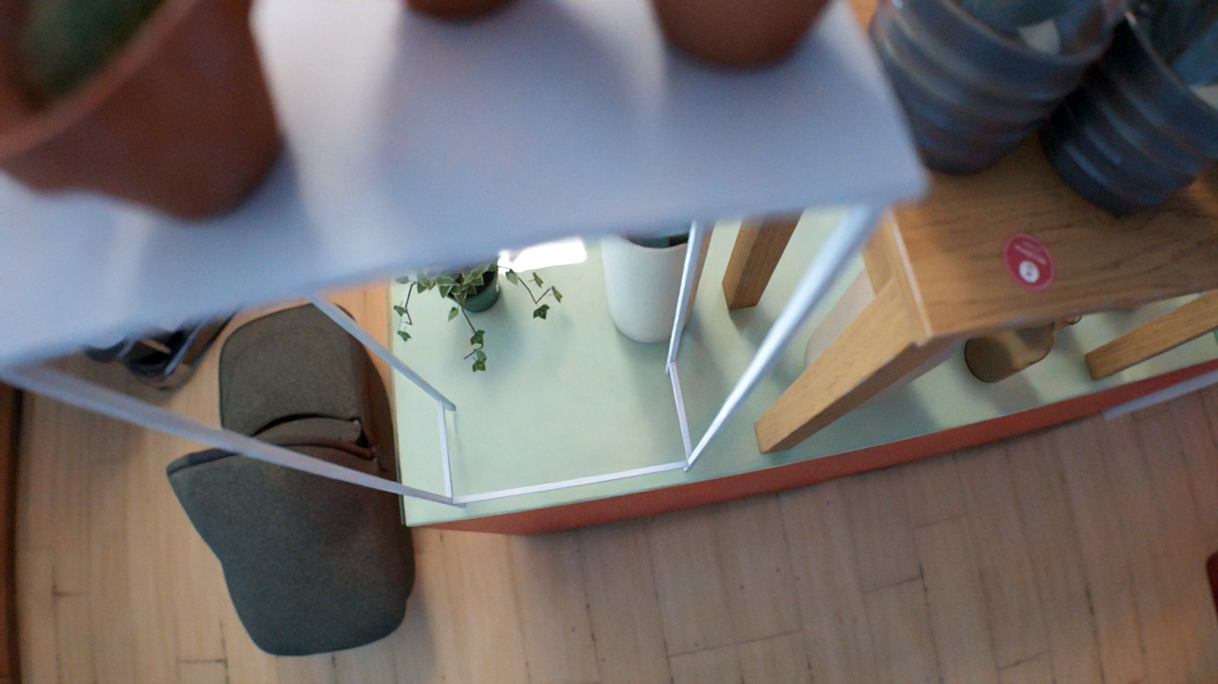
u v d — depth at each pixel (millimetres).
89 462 1731
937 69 280
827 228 927
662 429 839
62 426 1768
